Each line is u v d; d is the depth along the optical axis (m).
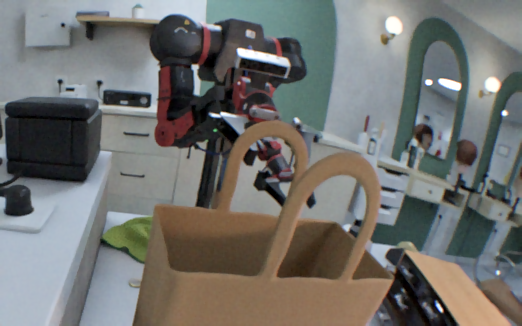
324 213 1.486
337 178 1.380
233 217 0.287
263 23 1.456
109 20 1.546
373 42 1.235
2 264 0.298
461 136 1.134
